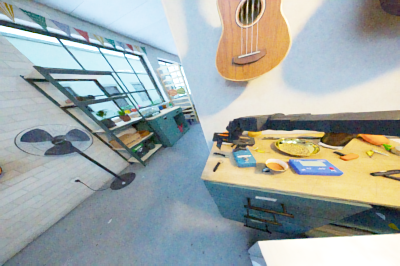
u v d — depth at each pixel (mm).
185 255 704
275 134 601
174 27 398
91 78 1324
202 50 425
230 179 379
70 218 1097
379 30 294
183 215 932
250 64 323
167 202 1069
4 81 865
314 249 183
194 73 492
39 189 1001
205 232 796
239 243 711
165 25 1727
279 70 408
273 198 357
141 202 1121
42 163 1020
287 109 499
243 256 656
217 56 332
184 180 1290
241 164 398
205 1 336
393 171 297
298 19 315
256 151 495
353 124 104
